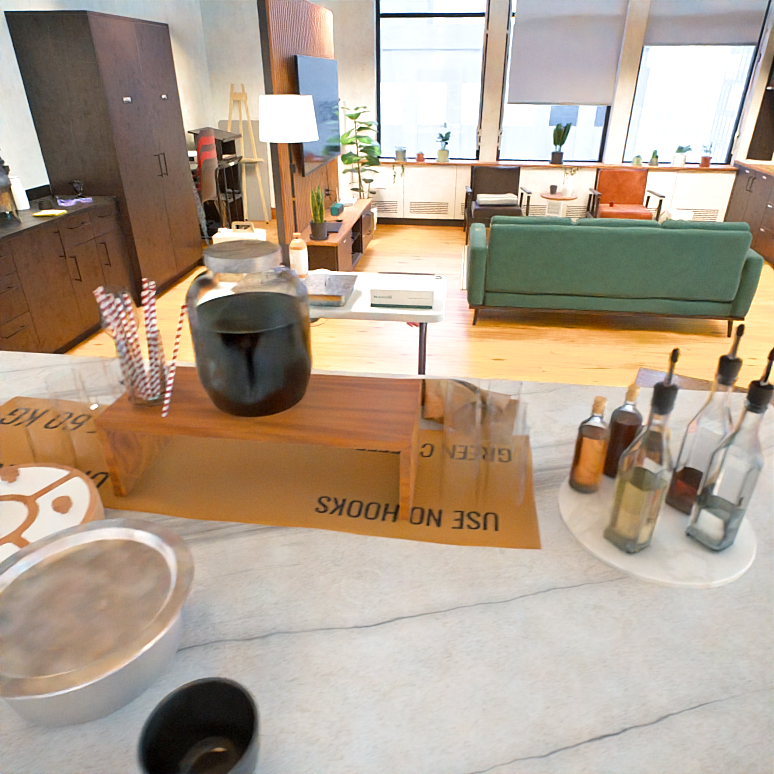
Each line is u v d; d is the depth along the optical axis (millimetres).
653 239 4003
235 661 731
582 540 904
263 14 3814
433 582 845
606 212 6313
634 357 4016
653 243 4017
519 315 4709
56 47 3983
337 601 814
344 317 2760
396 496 1016
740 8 6187
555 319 4635
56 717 630
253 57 6903
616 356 4030
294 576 855
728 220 6874
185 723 623
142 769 537
